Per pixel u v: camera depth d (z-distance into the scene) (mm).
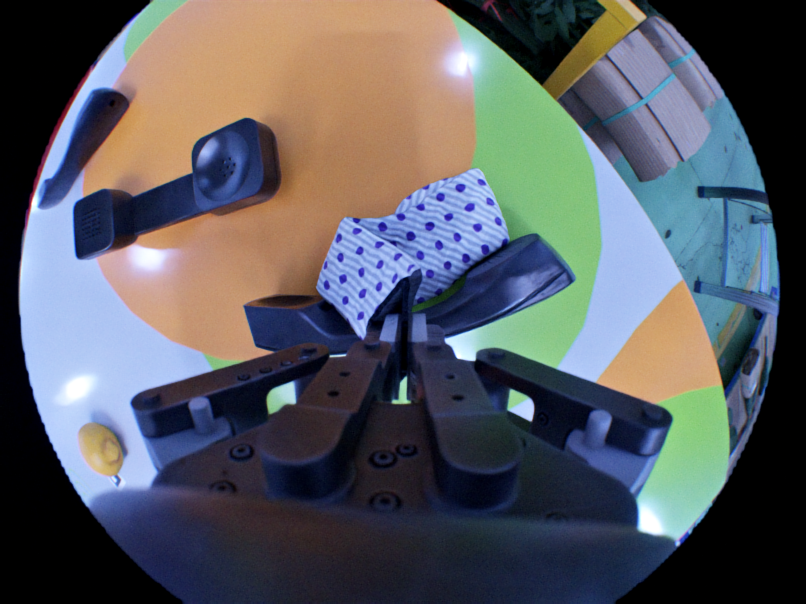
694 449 257
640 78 298
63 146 243
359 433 60
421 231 230
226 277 253
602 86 339
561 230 234
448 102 225
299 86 228
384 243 207
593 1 293
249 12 216
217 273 253
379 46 220
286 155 237
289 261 249
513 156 228
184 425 63
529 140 225
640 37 283
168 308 261
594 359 247
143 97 232
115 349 274
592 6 288
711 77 263
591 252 235
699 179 956
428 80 223
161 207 228
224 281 254
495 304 181
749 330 1023
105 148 242
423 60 220
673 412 251
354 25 217
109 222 198
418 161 233
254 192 185
